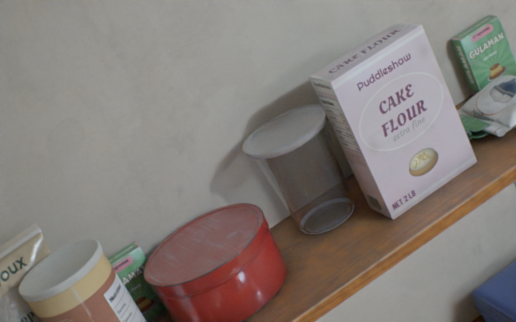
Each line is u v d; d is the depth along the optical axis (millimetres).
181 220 1119
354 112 982
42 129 1027
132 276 1067
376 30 1174
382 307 1270
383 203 1029
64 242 1065
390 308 1276
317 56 1147
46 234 1054
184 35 1071
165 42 1063
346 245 1029
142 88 1064
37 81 1013
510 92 1119
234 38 1097
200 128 1104
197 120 1100
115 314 921
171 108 1083
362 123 989
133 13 1041
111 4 1029
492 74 1218
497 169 1023
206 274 953
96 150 1057
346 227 1070
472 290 1329
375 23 1171
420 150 1028
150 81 1066
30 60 1005
